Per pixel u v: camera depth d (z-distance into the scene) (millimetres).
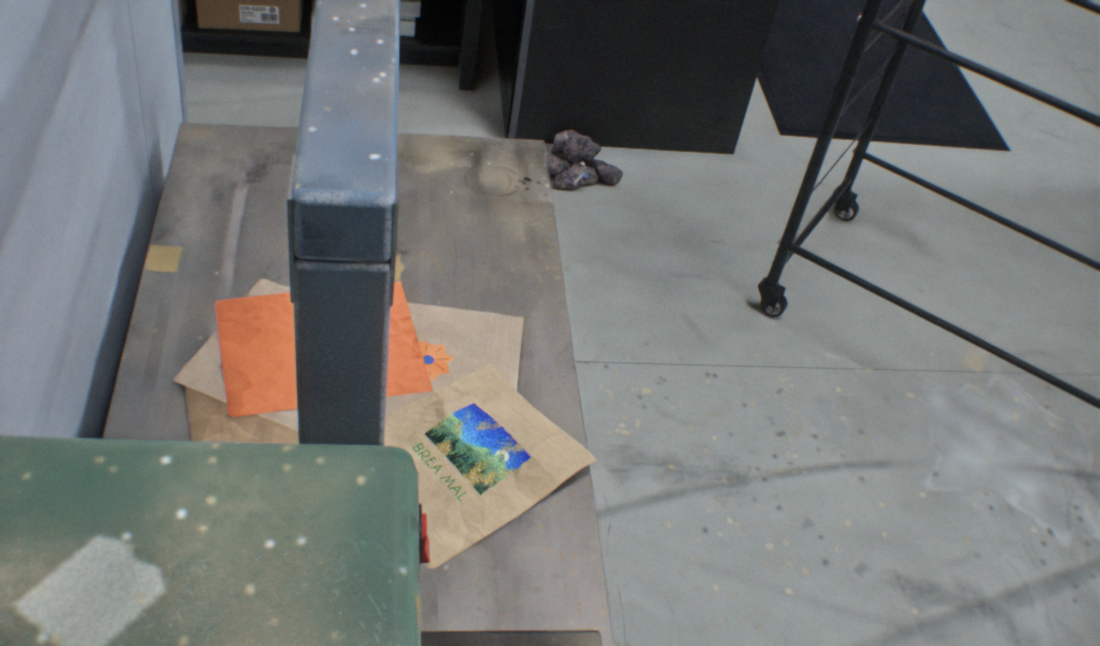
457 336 1425
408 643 535
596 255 2767
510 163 1702
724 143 3116
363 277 780
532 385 1386
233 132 1674
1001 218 2729
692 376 2514
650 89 2970
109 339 1420
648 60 2905
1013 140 3399
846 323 2704
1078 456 2482
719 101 3014
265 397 1315
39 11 1067
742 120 3064
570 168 2937
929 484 2371
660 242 2833
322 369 843
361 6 902
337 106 800
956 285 2860
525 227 1598
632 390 2462
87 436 1320
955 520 2309
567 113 3006
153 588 535
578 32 2831
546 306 1489
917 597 2161
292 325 1404
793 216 2487
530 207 1631
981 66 2066
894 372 2603
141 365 1331
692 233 2875
